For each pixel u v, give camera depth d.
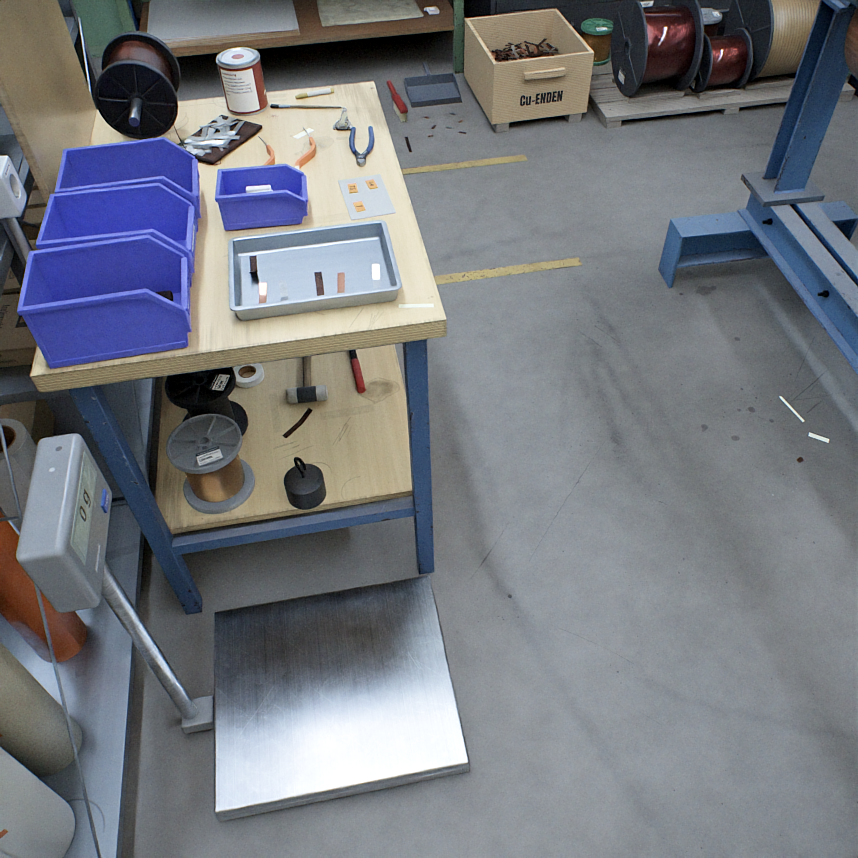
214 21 3.714
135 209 1.406
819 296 2.242
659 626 1.856
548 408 2.335
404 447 1.849
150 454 2.246
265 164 1.629
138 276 1.321
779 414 2.300
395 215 1.522
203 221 1.522
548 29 3.654
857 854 1.525
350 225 1.441
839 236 2.317
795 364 2.439
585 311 2.629
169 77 1.631
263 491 1.770
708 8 3.799
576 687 1.760
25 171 1.525
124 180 1.532
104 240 1.279
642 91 3.578
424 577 1.866
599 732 1.692
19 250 1.410
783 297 2.657
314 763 1.583
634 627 1.855
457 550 2.009
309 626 1.786
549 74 3.286
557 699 1.743
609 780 1.626
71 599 1.102
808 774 1.626
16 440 1.527
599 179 3.178
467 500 2.114
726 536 2.020
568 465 2.188
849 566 1.954
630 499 2.105
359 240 1.461
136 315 1.210
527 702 1.739
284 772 1.572
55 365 1.242
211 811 1.601
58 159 1.495
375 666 1.718
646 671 1.782
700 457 2.197
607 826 1.567
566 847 1.543
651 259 2.814
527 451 2.225
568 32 3.477
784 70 3.496
